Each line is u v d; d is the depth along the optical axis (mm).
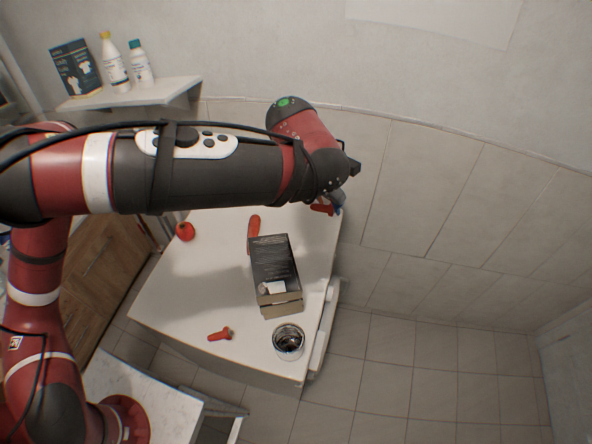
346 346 1397
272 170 284
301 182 312
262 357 597
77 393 313
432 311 1409
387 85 620
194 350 682
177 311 673
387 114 678
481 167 693
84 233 1119
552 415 933
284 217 913
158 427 511
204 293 716
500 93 521
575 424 782
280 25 566
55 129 240
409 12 462
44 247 317
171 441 491
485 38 442
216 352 601
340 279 1097
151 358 1308
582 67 385
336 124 749
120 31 633
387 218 972
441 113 626
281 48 615
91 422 333
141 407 535
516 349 1263
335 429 1083
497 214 795
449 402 1118
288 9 529
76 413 291
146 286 722
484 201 777
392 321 1488
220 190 264
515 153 616
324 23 539
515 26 394
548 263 869
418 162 760
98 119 955
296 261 792
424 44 507
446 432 1010
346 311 1547
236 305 693
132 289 1619
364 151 792
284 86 702
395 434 1040
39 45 699
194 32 616
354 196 939
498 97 530
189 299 701
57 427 254
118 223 1366
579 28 336
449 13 432
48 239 319
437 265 1093
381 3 465
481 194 762
